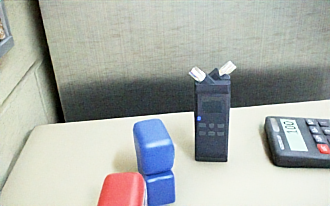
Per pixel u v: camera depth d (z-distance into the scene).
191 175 0.404
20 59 0.531
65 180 0.407
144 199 0.281
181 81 0.622
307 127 0.457
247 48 0.605
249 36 0.595
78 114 0.634
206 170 0.411
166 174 0.346
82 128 0.517
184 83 0.625
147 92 0.626
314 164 0.401
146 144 0.327
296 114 0.523
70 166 0.432
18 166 0.437
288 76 0.639
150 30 0.573
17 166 0.437
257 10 0.575
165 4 0.555
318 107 0.540
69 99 0.618
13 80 0.496
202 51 0.599
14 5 0.523
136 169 0.419
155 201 0.353
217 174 0.403
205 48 0.597
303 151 0.406
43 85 0.638
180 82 0.623
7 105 0.467
